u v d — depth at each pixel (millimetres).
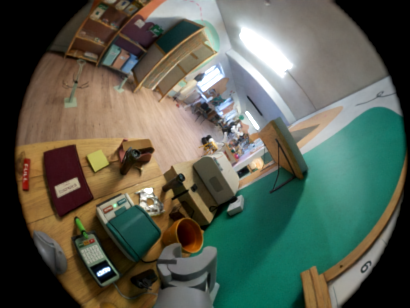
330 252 82
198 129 4354
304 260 120
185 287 66
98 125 920
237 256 271
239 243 331
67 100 470
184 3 856
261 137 933
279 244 221
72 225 108
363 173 120
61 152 144
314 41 531
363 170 125
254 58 2437
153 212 392
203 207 638
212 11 1293
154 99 2566
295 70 1437
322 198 235
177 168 647
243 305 90
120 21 563
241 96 7216
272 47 1452
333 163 303
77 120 632
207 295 64
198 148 3296
